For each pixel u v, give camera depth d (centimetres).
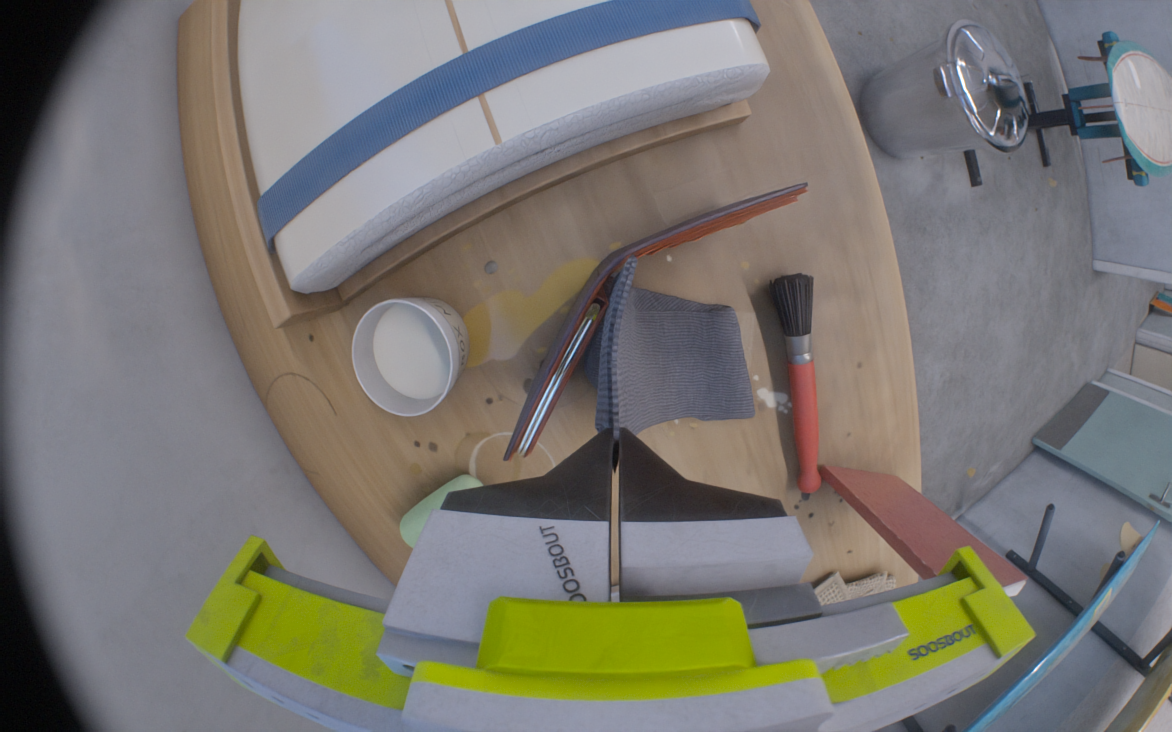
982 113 68.5
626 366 17.7
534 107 13.5
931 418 158.0
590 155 20.3
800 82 22.8
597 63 13.4
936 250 132.3
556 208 22.4
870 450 34.2
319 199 12.0
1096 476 142.4
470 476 25.0
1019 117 69.6
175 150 10.2
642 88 14.2
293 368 20.4
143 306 9.0
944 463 171.0
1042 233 145.8
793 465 32.5
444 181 13.8
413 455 24.8
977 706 97.7
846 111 24.1
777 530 7.4
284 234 11.8
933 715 105.2
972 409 164.9
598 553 6.4
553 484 8.5
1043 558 137.5
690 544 6.9
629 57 13.6
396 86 11.4
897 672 5.3
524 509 7.4
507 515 7.2
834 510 35.6
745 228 25.4
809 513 34.8
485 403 25.1
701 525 7.4
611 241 23.9
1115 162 118.4
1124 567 74.3
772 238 26.1
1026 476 186.9
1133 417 149.8
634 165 22.6
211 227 14.7
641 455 10.9
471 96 12.5
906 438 35.1
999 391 167.7
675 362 26.2
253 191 11.5
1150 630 66.7
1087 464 150.2
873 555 39.9
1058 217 146.4
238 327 17.9
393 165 12.6
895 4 96.3
